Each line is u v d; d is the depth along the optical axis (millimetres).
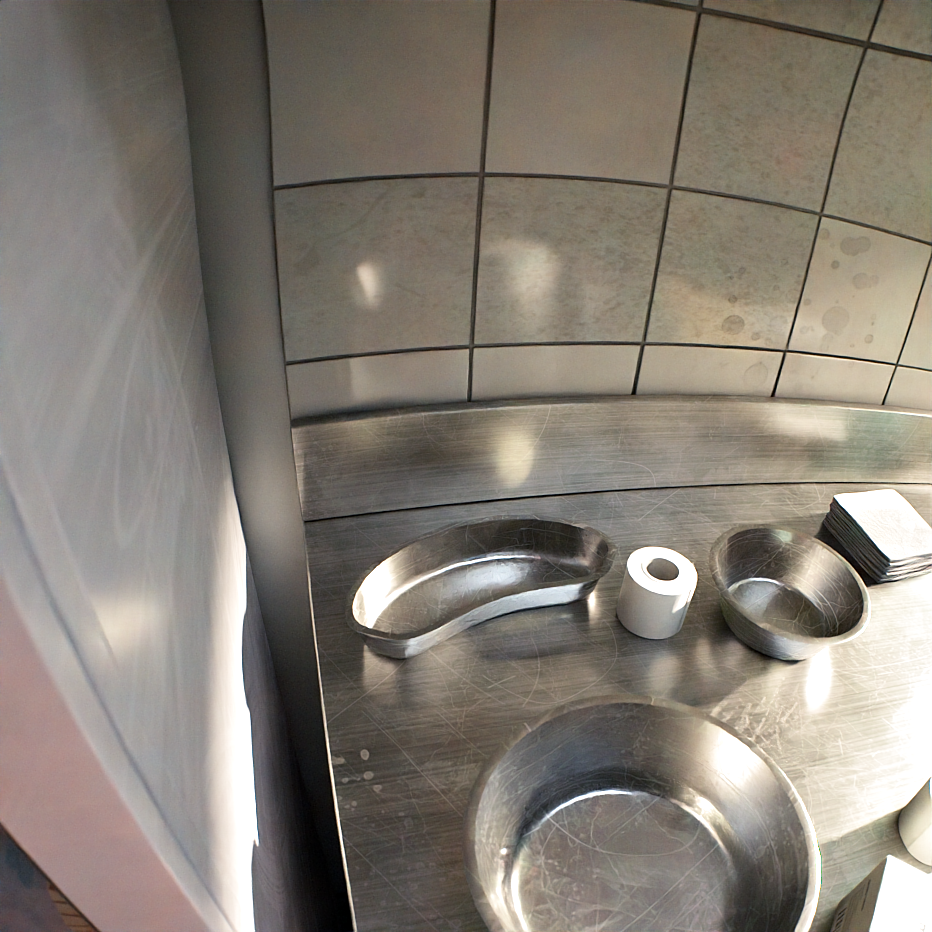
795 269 553
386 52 355
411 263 497
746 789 450
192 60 333
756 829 444
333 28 335
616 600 610
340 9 327
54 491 173
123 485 248
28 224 138
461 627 562
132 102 228
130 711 233
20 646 159
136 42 235
